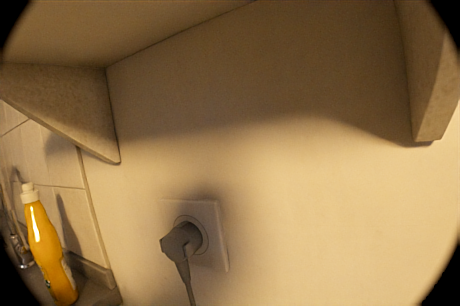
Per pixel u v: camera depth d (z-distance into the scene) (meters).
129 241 0.325
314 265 0.192
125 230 0.324
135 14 0.164
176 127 0.241
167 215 0.256
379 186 0.157
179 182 0.252
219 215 0.224
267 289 0.220
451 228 0.134
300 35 0.166
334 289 0.186
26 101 0.197
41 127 0.401
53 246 0.312
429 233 0.143
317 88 0.167
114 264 0.364
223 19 0.194
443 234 0.138
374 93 0.149
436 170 0.137
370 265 0.168
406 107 0.141
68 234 0.422
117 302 0.367
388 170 0.153
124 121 0.281
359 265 0.172
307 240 0.191
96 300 0.335
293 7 0.164
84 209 0.361
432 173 0.138
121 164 0.299
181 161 0.245
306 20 0.162
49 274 0.304
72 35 0.172
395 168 0.150
